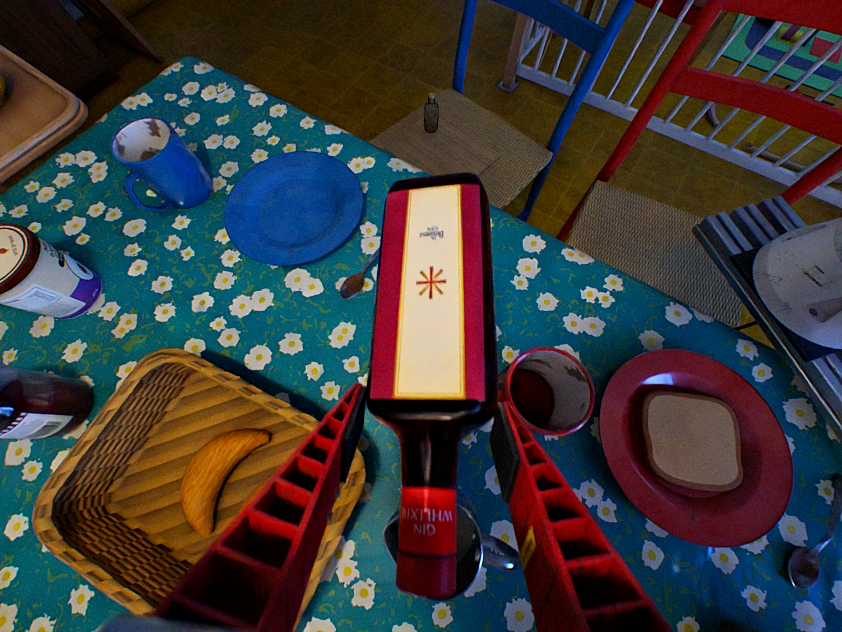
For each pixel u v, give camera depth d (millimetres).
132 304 444
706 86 651
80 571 279
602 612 66
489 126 950
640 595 71
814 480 354
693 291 758
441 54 1761
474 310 133
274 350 417
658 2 1129
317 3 1946
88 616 325
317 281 450
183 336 426
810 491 350
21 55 1400
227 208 475
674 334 412
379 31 1841
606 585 80
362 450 374
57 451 380
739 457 349
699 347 406
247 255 446
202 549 338
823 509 344
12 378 361
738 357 399
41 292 381
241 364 412
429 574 103
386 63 1744
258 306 439
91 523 323
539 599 82
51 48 1460
